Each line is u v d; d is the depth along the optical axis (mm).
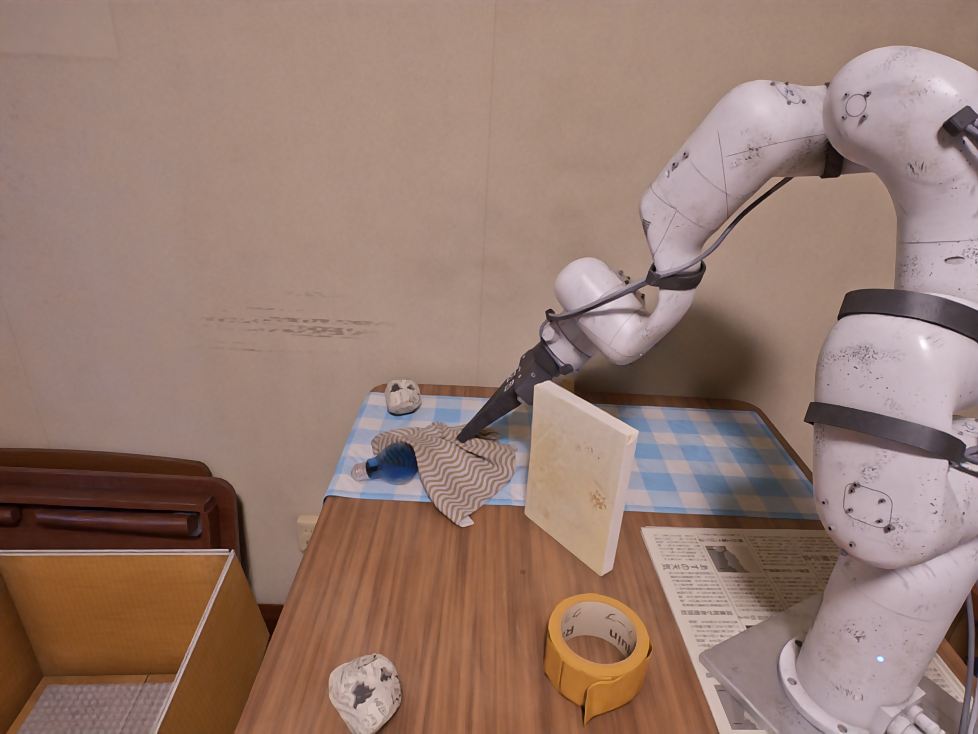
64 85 1002
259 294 1160
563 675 605
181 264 1136
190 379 1244
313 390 1252
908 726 552
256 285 1152
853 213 1079
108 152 1048
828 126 471
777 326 1177
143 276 1147
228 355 1219
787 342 1191
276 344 1207
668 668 653
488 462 943
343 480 912
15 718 840
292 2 945
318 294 1159
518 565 778
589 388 1242
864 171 577
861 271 1126
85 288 1159
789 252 1111
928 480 410
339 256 1125
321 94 1003
